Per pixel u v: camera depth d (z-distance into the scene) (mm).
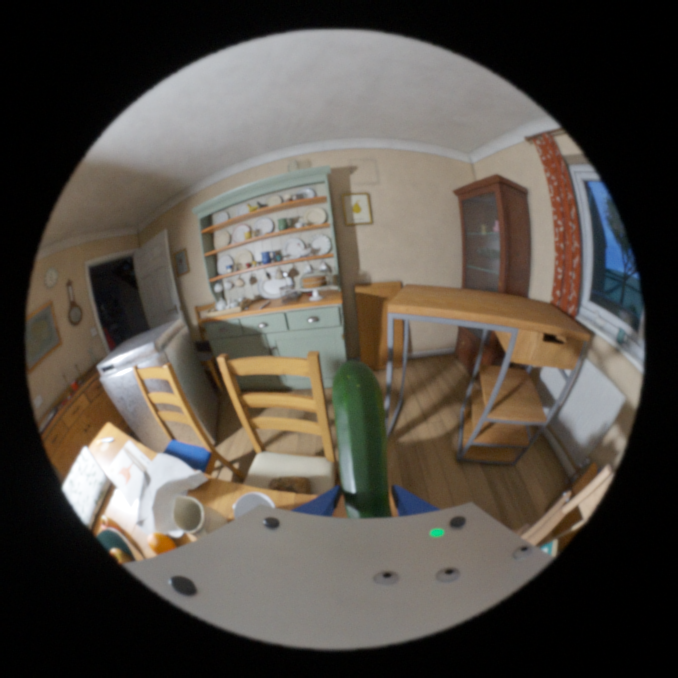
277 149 1150
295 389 1890
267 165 1291
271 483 559
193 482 305
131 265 2438
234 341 1613
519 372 905
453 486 781
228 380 631
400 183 1355
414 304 744
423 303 748
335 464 717
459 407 1351
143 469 312
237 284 1616
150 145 329
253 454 1193
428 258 1667
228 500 311
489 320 579
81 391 549
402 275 1763
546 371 815
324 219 1506
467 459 882
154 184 813
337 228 1598
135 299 3204
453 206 1392
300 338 1585
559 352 416
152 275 1622
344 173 1346
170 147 494
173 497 263
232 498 319
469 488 725
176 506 185
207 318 1540
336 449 1219
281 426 714
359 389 173
